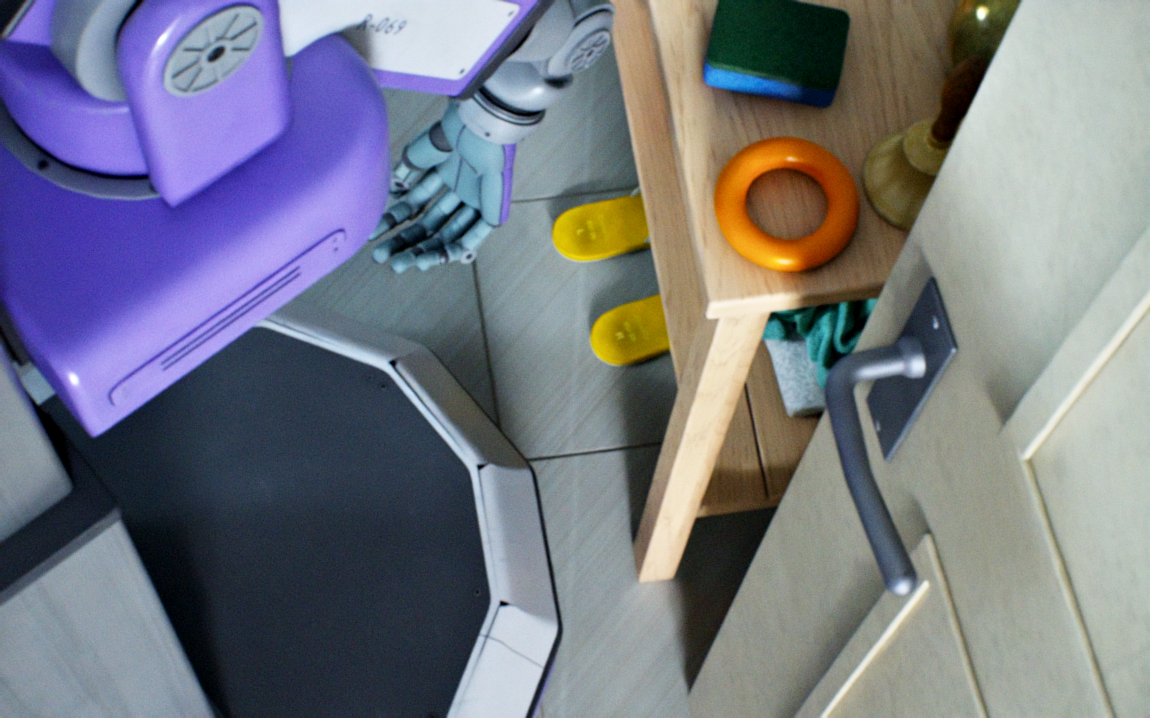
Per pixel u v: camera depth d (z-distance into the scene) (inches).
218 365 74.83
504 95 54.62
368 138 41.63
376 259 59.45
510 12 47.75
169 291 40.06
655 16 58.23
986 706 42.79
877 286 55.39
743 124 57.00
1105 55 31.01
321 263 42.67
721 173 55.66
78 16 34.88
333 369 75.01
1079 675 36.48
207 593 71.52
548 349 86.54
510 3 47.42
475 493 73.49
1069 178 33.24
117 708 56.79
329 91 41.88
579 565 82.93
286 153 41.28
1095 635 35.89
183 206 40.70
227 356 74.99
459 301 87.17
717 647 72.02
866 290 55.49
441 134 57.48
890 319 44.36
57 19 35.28
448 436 74.27
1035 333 36.01
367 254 87.79
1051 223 34.34
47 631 48.25
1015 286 36.54
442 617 71.63
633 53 81.85
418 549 72.54
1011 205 36.00
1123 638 34.65
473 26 46.98
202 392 74.39
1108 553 34.59
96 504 45.18
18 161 40.89
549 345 86.61
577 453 84.87
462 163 58.14
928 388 42.14
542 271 87.92
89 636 50.56
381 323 86.59
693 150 56.59
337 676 70.63
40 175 40.78
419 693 70.55
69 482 44.94
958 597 43.28
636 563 82.53
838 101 57.44
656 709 80.83
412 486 73.43
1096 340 32.87
